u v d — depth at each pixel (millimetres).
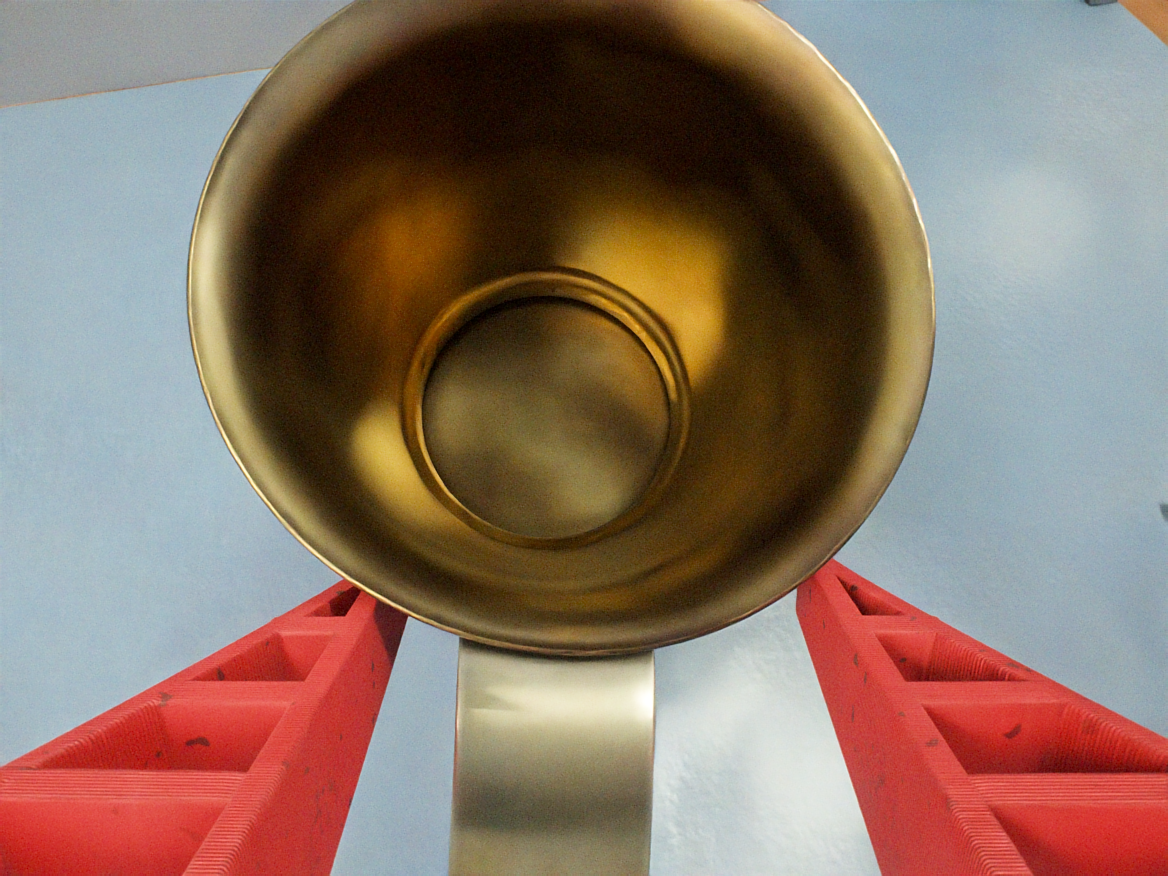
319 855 81
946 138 355
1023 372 289
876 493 107
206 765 86
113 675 221
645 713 98
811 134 126
